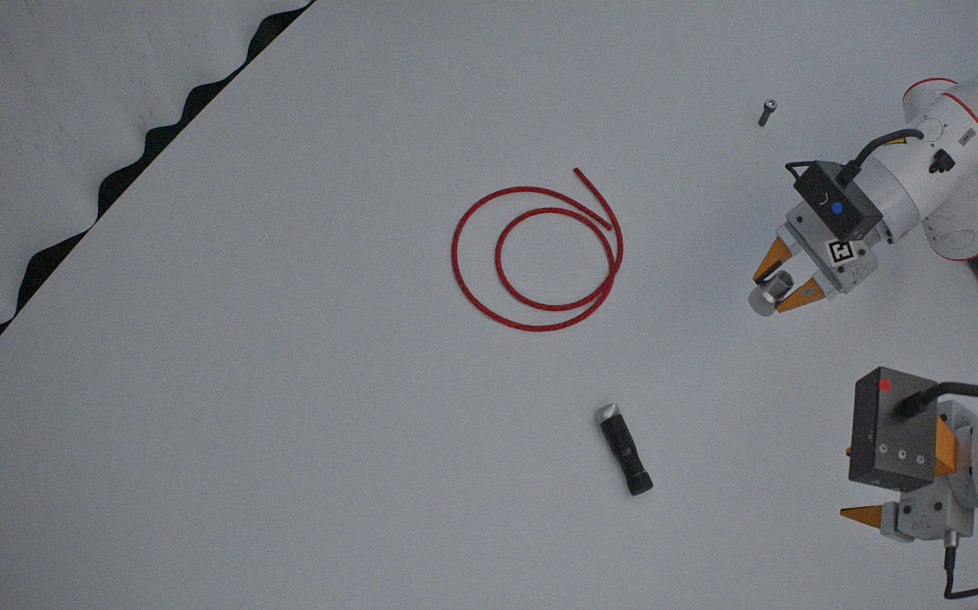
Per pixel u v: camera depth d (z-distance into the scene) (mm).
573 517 838
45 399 873
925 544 827
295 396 883
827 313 935
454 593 805
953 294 951
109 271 938
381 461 857
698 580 813
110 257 945
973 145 670
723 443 872
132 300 924
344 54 1071
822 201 657
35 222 899
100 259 944
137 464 848
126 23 847
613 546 827
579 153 1014
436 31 1090
